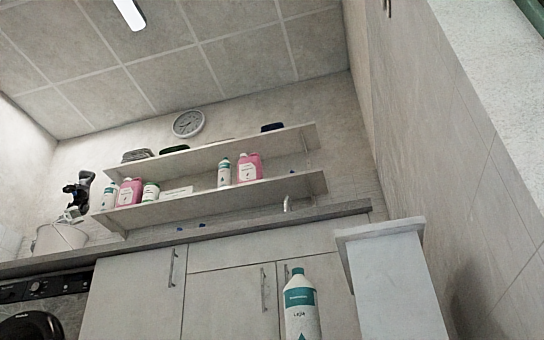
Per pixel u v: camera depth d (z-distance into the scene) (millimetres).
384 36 1172
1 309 1756
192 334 1412
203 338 1393
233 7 2433
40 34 2528
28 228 2873
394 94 1200
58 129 3265
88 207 2693
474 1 646
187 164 2601
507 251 539
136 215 2429
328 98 2774
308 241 1495
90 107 3076
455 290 894
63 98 2986
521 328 544
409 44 875
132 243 1674
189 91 2987
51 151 3284
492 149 522
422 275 735
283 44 2675
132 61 2733
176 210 2399
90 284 1694
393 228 779
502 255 561
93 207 2809
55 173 3149
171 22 2499
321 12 2487
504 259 556
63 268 1820
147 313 1510
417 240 776
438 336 671
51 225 2055
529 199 444
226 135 2847
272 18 2508
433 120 798
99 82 2874
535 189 440
